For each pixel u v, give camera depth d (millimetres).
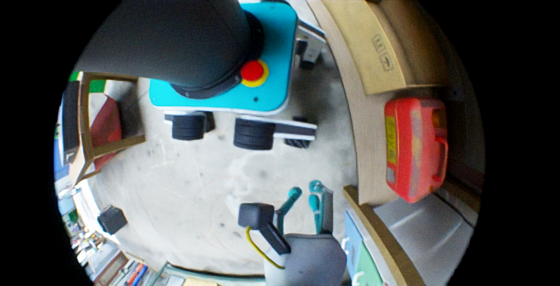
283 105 231
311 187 264
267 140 306
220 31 108
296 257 103
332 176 654
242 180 696
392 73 224
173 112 329
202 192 735
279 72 207
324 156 635
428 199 437
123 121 684
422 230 326
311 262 97
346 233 689
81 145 238
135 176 777
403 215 462
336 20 317
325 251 103
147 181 770
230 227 776
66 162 198
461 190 205
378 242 313
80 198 1394
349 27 282
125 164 767
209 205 752
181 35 76
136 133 694
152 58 78
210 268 925
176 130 302
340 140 611
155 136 684
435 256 186
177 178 732
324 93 569
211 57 135
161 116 653
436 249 205
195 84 185
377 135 422
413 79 338
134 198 838
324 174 655
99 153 360
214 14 82
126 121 682
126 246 1171
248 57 197
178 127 302
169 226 847
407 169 306
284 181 679
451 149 304
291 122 331
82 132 240
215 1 69
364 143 434
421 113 233
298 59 541
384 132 416
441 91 285
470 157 174
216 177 705
